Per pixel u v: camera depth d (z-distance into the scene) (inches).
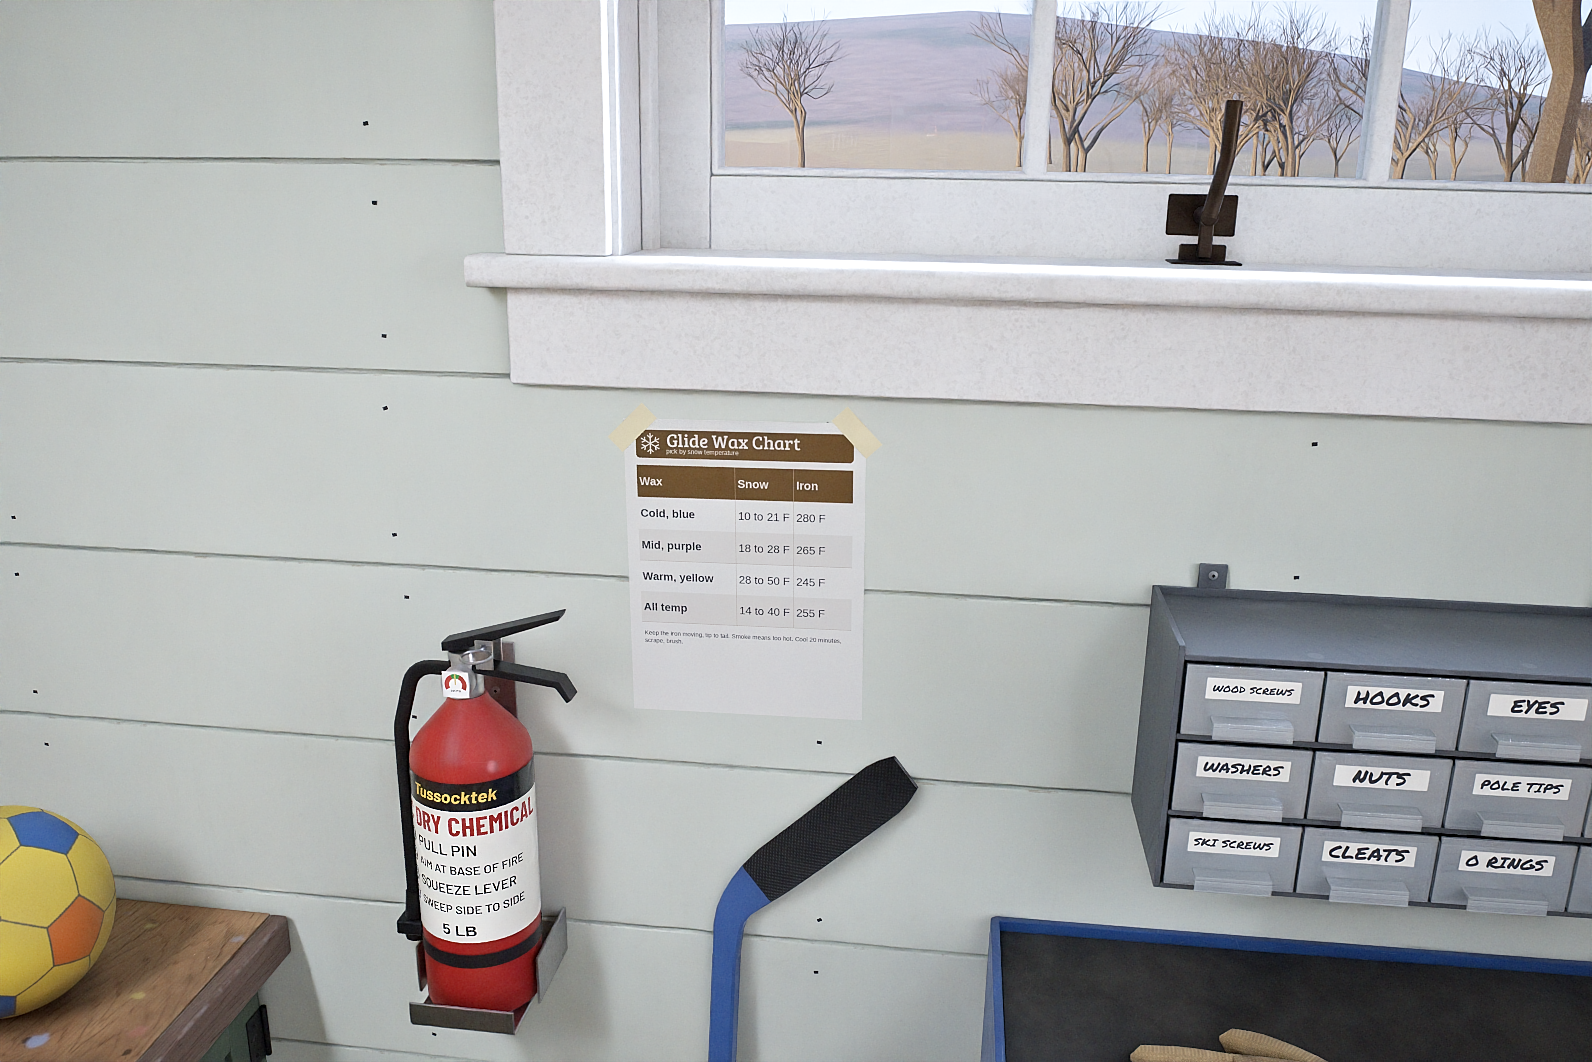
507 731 45.34
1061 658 45.46
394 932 52.42
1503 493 41.89
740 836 49.09
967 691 46.26
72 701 51.38
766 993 50.90
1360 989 44.85
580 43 41.05
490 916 45.79
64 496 48.82
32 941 43.26
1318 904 46.79
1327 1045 41.96
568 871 50.53
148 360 46.83
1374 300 39.28
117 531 48.94
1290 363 41.03
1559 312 38.69
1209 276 39.84
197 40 43.32
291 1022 54.42
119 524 48.84
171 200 45.02
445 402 45.77
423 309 44.94
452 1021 46.45
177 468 47.86
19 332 47.19
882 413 43.84
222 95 43.74
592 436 45.41
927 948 49.40
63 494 48.80
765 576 45.99
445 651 48.54
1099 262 43.66
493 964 46.35
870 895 49.08
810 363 43.05
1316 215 44.25
